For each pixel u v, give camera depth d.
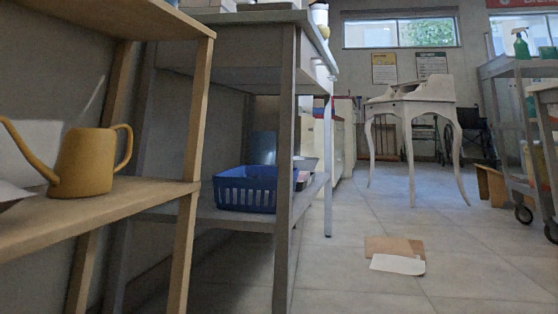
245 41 1.017
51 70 0.772
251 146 1.736
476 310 1.049
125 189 0.703
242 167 1.234
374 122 5.944
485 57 5.910
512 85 4.573
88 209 0.540
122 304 0.944
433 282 1.232
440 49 6.105
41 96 0.746
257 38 1.013
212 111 1.568
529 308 1.070
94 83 0.893
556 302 1.112
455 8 6.214
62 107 0.796
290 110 0.920
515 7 6.070
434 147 5.633
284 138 0.900
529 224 2.025
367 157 5.547
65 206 0.555
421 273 1.284
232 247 1.524
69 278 0.796
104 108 0.913
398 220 2.036
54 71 0.780
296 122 1.997
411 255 1.456
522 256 1.509
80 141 0.643
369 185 3.087
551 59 1.961
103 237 0.902
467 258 1.468
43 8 0.717
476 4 6.225
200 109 0.857
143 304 1.029
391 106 2.805
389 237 1.684
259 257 1.419
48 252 0.747
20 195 0.452
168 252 1.186
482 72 5.660
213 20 1.027
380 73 6.174
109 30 0.881
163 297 1.077
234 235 1.687
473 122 5.351
